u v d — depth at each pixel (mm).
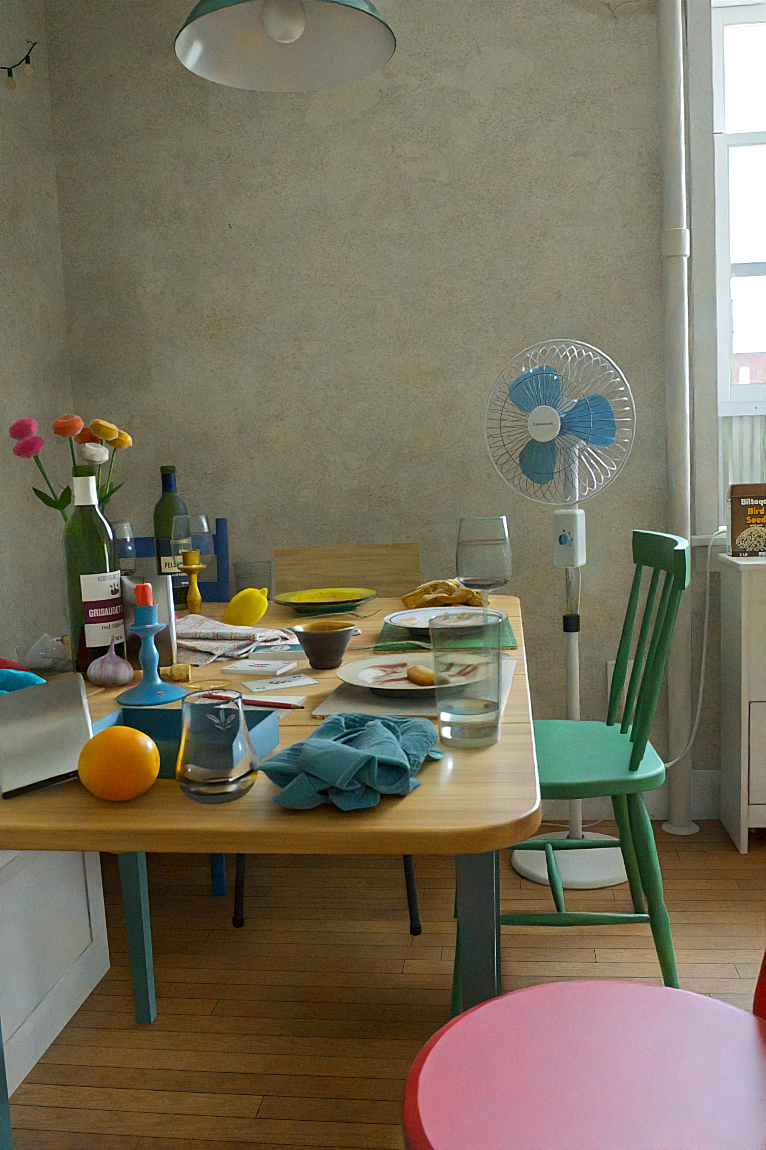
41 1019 1712
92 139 2674
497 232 2572
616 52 2477
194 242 2675
